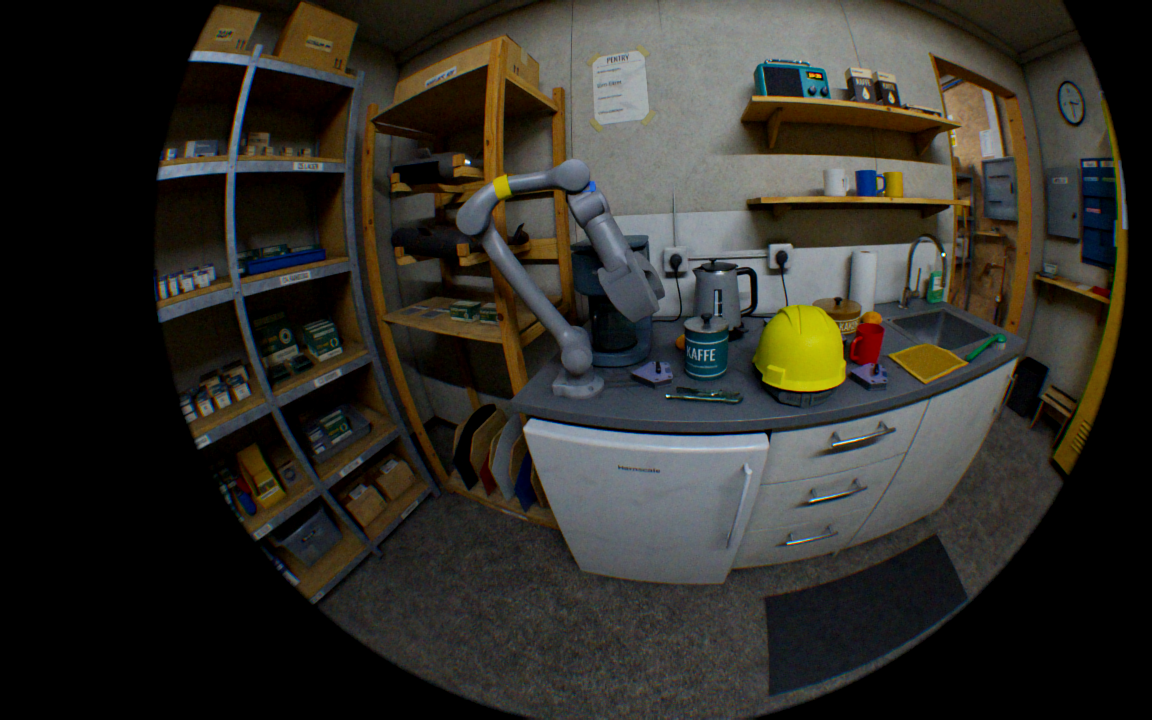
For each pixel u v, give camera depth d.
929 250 0.886
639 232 1.094
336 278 0.817
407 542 0.545
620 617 0.440
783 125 0.972
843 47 0.874
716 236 1.048
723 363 0.652
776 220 0.989
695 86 1.010
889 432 0.411
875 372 0.489
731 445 0.482
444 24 1.101
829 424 0.477
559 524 0.591
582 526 0.575
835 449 0.480
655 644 0.312
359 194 1.111
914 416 0.435
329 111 0.754
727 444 0.486
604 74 1.058
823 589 0.391
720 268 0.853
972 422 0.389
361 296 0.796
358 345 0.802
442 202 1.214
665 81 1.026
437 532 0.677
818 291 1.002
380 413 0.865
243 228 0.417
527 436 0.550
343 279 0.802
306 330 0.601
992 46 0.590
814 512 0.505
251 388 0.261
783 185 0.998
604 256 0.577
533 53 1.098
